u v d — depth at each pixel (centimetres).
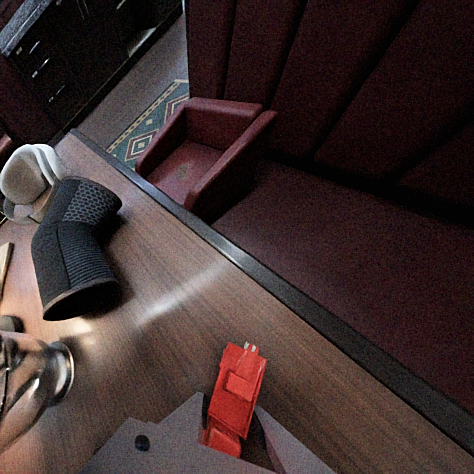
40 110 247.0
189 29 45.5
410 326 26.9
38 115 249.8
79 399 18.1
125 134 172.2
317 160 38.9
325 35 27.9
